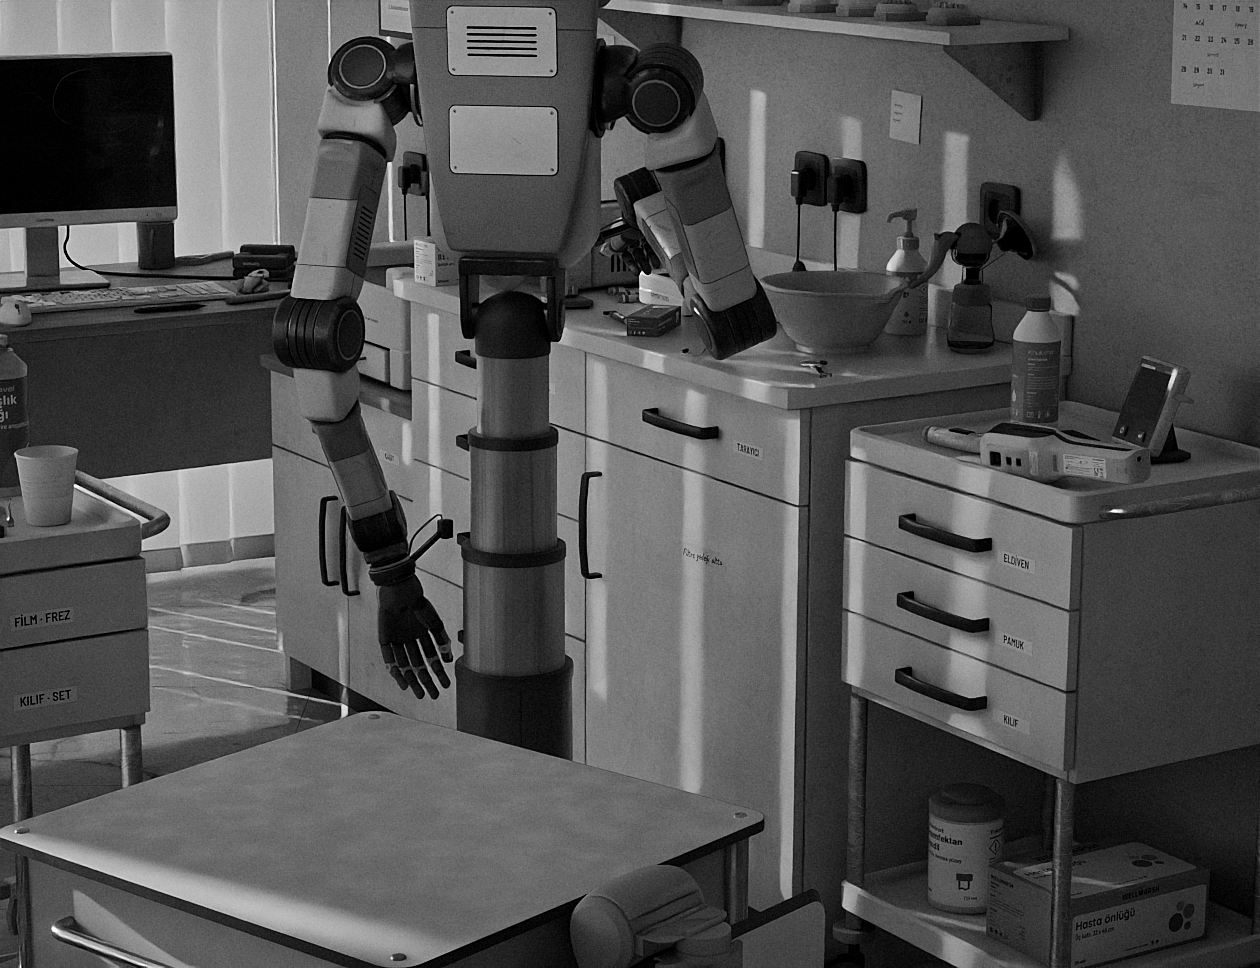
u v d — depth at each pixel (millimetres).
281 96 6466
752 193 4987
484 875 2248
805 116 4834
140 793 2431
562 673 4027
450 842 2319
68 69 5831
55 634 3319
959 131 4503
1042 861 4057
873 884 4244
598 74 3860
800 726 4207
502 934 2139
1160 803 4288
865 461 4050
